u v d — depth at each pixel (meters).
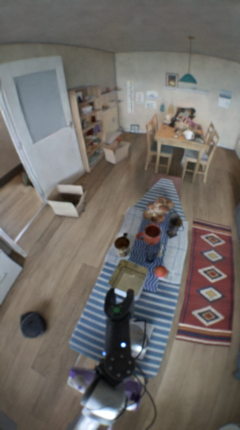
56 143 1.991
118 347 0.255
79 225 2.012
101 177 2.734
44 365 0.870
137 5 0.607
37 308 1.264
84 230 1.953
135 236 0.821
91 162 2.830
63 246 1.794
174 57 2.466
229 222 1.908
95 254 1.714
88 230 1.951
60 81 1.575
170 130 2.344
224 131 3.302
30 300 1.316
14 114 1.269
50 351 0.976
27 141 1.565
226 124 3.152
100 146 3.255
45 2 0.396
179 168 2.851
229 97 2.651
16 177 3.001
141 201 1.002
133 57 2.732
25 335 0.977
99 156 3.119
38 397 0.625
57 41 1.284
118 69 3.057
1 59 0.863
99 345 0.464
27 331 0.995
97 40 1.581
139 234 0.750
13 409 0.457
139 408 0.623
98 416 0.119
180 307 1.258
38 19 0.591
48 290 1.410
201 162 2.284
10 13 0.368
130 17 0.842
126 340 0.278
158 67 2.765
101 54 2.361
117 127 4.246
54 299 1.346
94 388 0.159
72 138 2.235
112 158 2.974
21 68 1.055
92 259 1.671
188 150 2.411
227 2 0.334
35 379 0.753
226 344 0.923
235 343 0.909
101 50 2.301
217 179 2.593
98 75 2.571
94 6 0.589
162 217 0.842
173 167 2.878
